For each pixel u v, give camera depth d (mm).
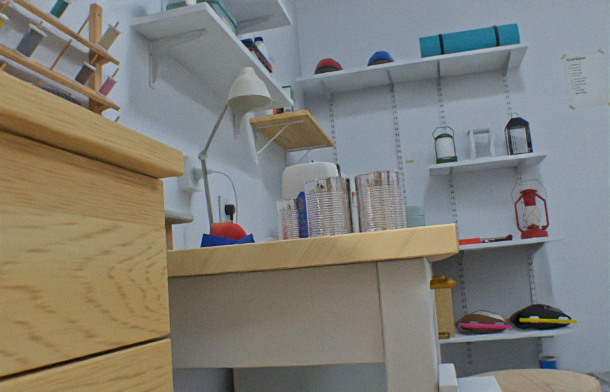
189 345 514
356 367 1478
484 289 2771
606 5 2799
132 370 384
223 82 1686
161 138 1363
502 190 2814
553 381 1051
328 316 486
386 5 3100
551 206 2743
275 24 2010
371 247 459
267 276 504
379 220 792
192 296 520
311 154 3092
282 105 1966
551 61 2834
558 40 2839
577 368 2611
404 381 457
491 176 2836
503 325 2380
